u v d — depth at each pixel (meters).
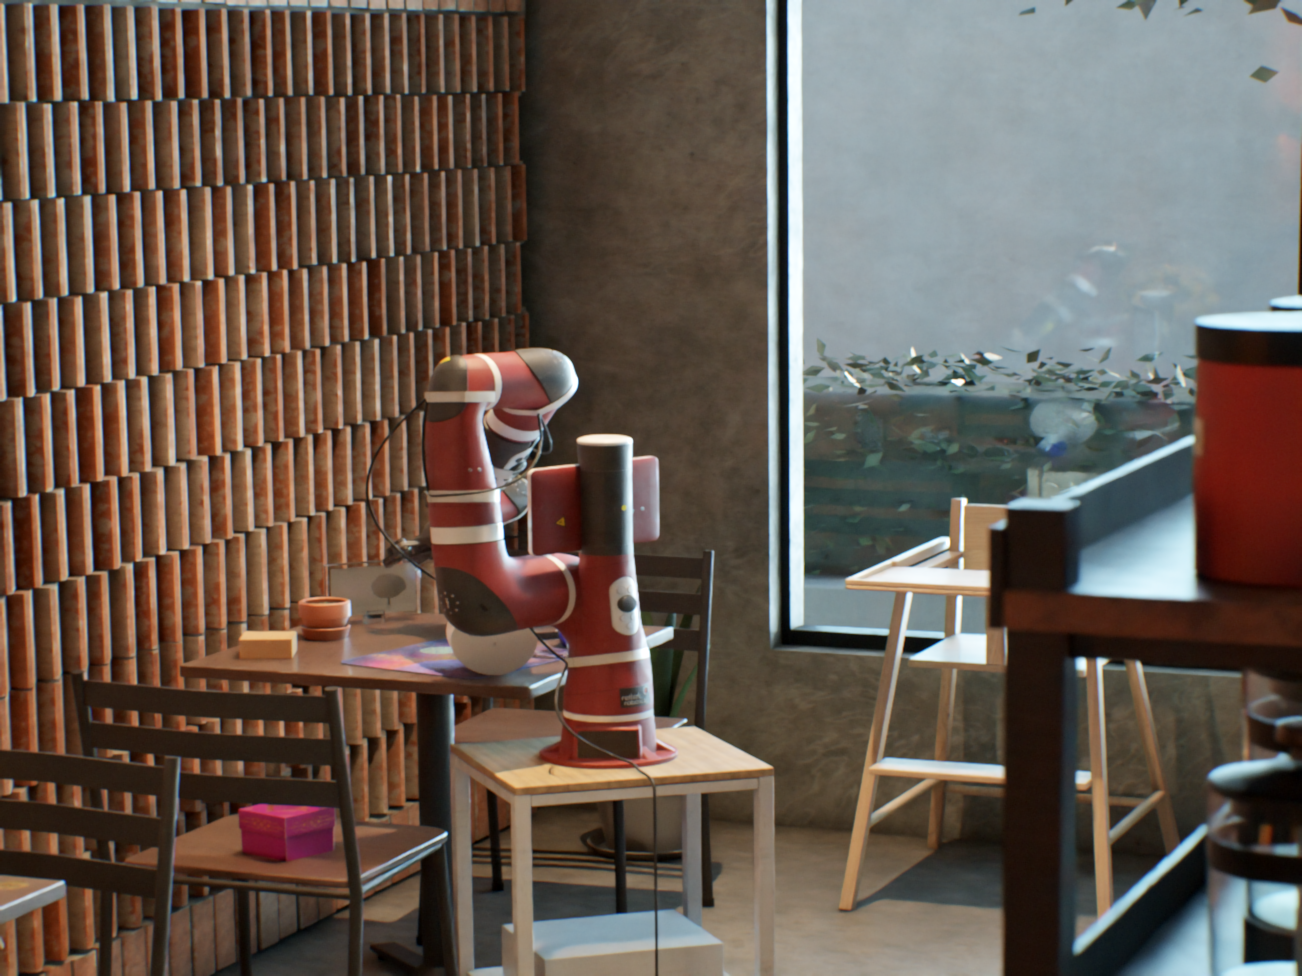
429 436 5.069
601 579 5.131
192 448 5.622
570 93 6.838
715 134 6.739
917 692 6.788
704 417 6.854
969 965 5.847
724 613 6.913
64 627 5.328
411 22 6.321
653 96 6.773
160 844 4.347
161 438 5.545
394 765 6.427
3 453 5.130
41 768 4.455
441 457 5.047
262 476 5.871
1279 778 1.379
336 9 6.065
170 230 5.551
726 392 6.827
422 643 5.589
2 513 5.104
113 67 5.371
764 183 6.719
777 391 6.838
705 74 6.724
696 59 6.726
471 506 5.043
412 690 5.262
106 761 4.398
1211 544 1.342
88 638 5.401
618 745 5.143
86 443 5.337
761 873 5.147
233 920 5.861
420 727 5.579
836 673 6.846
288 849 5.072
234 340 5.758
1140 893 1.576
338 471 6.157
